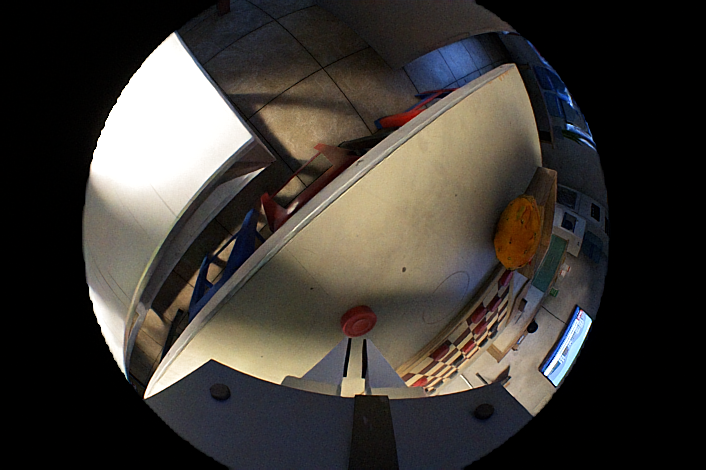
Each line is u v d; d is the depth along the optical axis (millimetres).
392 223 134
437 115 115
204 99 55
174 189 64
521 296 386
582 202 949
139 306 534
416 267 159
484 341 345
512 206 163
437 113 114
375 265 142
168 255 556
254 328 126
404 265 153
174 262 584
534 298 989
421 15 322
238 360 132
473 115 126
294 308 131
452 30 315
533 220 141
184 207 69
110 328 50
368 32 556
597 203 669
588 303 560
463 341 276
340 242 125
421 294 177
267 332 131
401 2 295
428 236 151
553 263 995
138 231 60
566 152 1002
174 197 65
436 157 127
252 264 115
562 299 944
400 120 665
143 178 54
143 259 65
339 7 444
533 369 776
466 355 343
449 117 119
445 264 174
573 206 1075
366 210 123
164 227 67
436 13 274
